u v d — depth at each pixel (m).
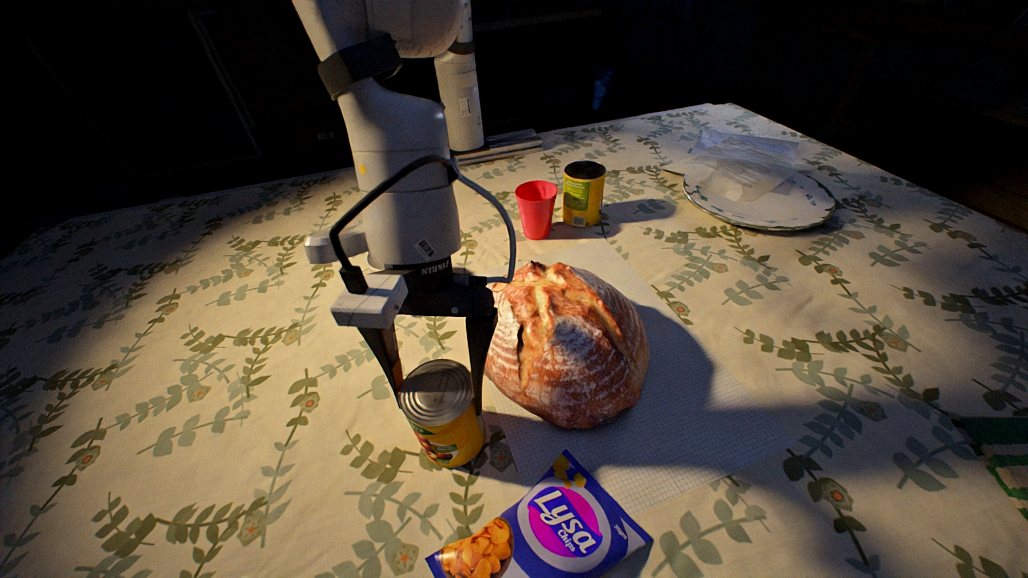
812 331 0.507
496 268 0.653
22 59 1.770
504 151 0.962
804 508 0.359
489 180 0.888
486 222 0.759
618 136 1.013
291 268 0.699
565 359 0.402
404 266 0.285
